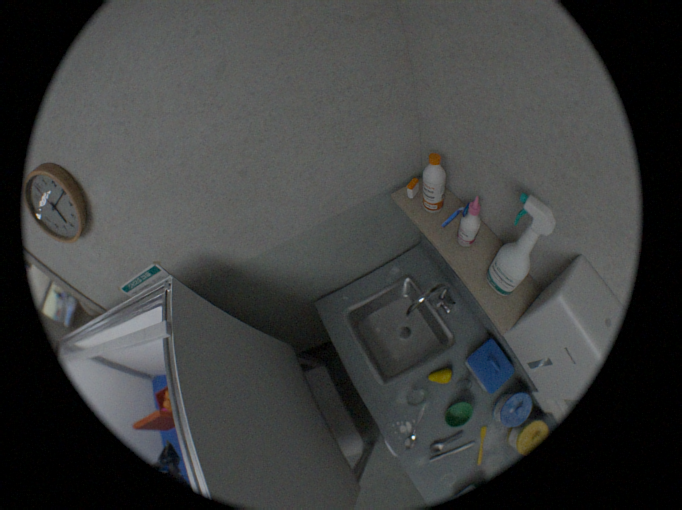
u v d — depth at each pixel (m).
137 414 0.544
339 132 0.574
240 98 0.422
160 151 0.402
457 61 0.355
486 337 0.662
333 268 0.942
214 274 0.707
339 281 1.029
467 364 0.592
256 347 0.677
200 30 0.277
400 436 0.492
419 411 0.550
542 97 0.210
